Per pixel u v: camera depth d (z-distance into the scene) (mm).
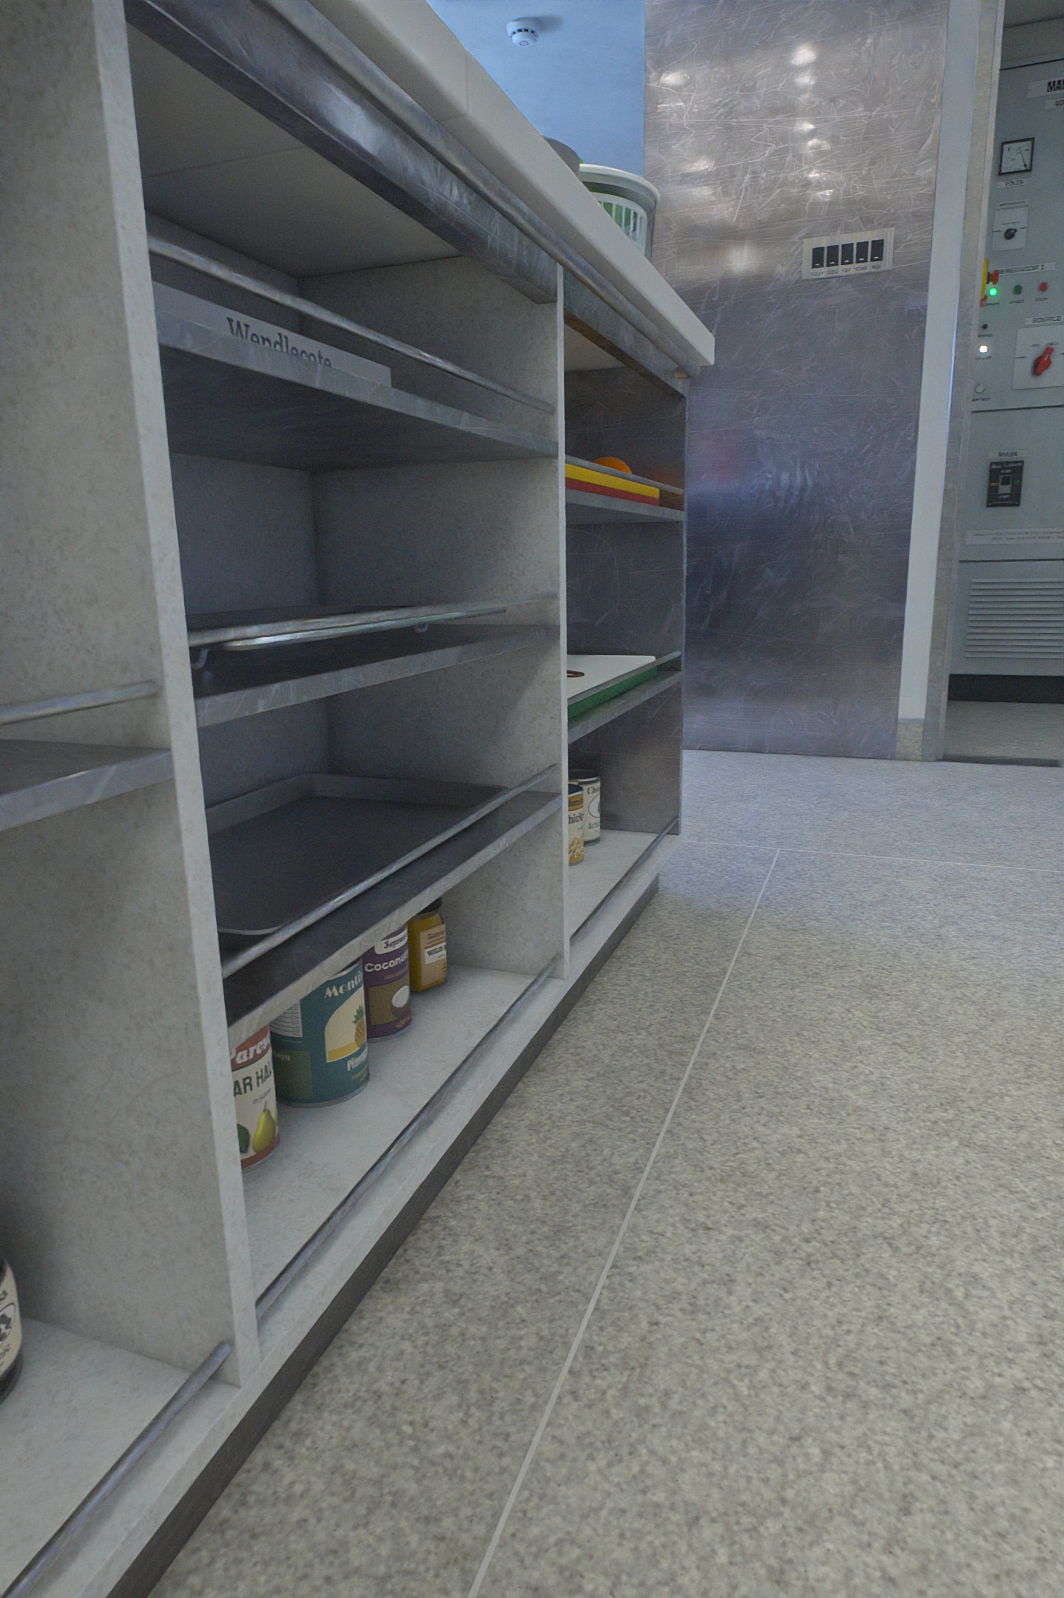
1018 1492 561
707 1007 1175
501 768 1008
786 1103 965
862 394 2404
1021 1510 550
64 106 391
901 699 2534
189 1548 538
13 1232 568
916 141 2247
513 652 974
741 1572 520
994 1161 867
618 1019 1148
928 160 2247
